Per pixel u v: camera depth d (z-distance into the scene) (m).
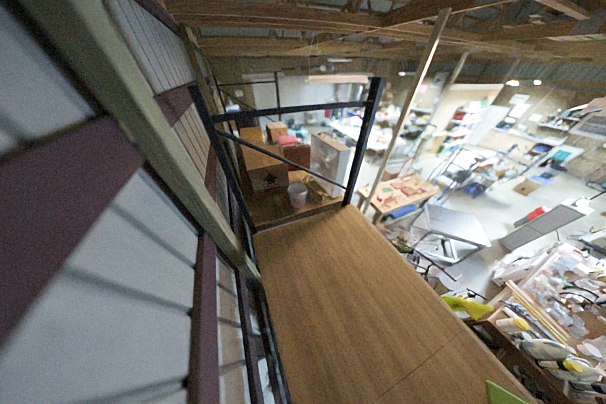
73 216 0.249
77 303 0.244
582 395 1.002
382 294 0.932
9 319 0.156
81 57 0.310
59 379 0.196
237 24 1.695
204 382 0.430
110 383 0.250
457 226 2.481
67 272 0.250
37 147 0.228
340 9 4.703
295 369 0.696
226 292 0.928
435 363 0.694
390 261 1.089
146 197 0.497
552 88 4.959
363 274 1.027
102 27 0.326
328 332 0.801
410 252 2.262
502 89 6.030
